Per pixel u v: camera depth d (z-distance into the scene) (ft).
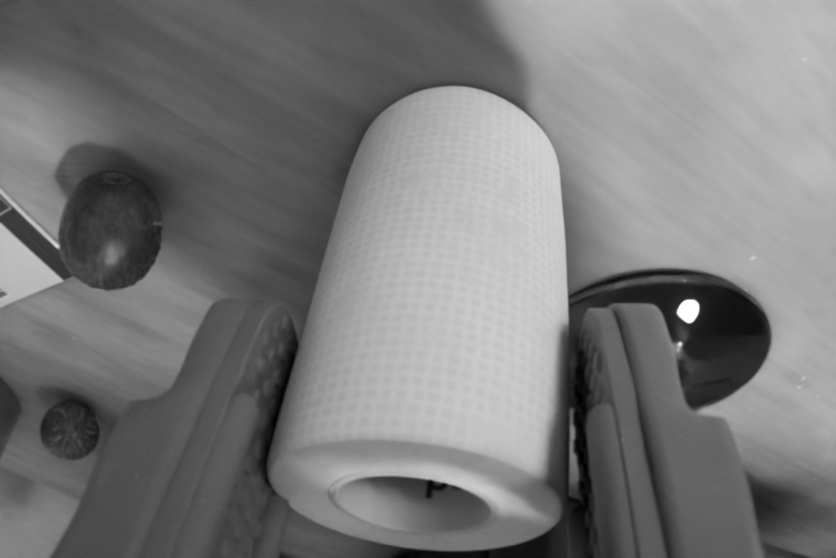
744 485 0.212
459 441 0.247
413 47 0.385
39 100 0.440
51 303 0.651
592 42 0.366
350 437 0.252
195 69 0.411
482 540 0.328
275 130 0.445
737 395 0.631
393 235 0.320
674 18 0.346
